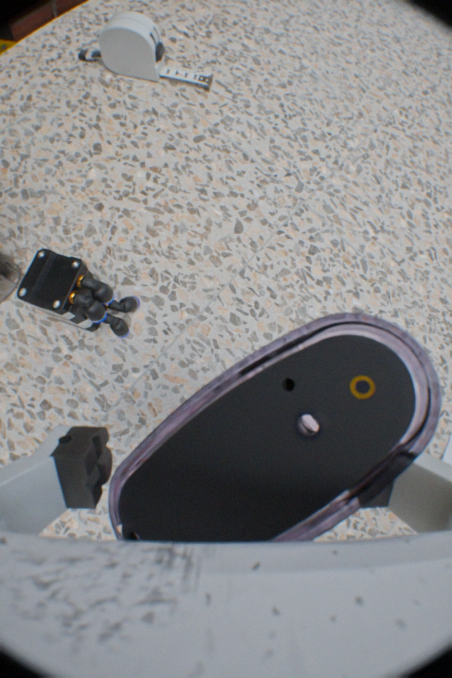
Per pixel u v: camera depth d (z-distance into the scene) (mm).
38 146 304
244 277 315
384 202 350
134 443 280
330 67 370
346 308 326
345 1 399
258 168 333
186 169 322
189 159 324
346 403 69
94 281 227
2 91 306
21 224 291
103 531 266
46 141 305
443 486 70
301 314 318
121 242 302
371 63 382
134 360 289
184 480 87
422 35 413
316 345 71
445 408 327
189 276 307
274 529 76
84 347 285
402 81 385
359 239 339
